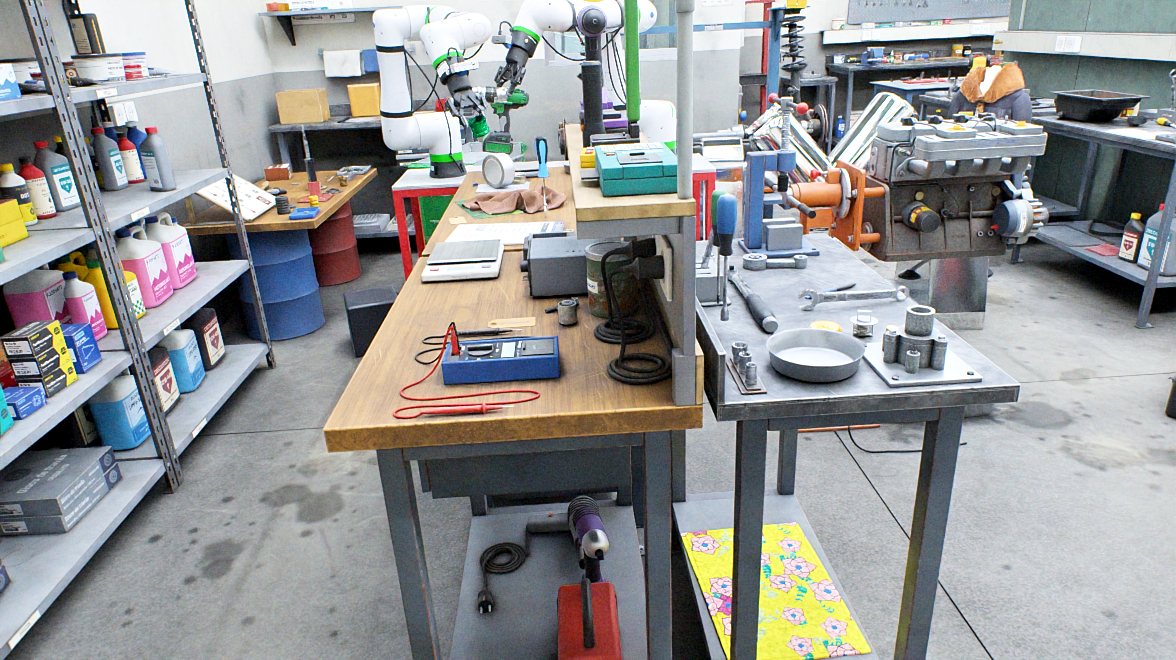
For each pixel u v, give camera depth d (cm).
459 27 250.3
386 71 288.1
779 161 171.3
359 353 360.6
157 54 360.4
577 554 193.9
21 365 209.4
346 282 471.2
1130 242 367.8
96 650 194.7
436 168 313.9
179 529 241.2
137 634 199.3
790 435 206.6
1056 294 396.1
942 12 768.7
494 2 498.3
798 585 179.1
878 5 763.2
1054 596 196.6
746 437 117.0
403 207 306.0
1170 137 338.4
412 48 501.7
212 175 305.8
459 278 169.7
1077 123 391.5
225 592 212.8
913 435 273.2
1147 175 416.5
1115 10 432.6
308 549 228.8
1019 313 374.5
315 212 365.2
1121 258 374.0
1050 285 408.9
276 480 265.2
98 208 228.2
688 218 100.5
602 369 123.9
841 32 756.0
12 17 265.0
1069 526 222.3
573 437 115.5
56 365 216.3
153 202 260.0
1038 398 294.2
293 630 198.0
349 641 193.5
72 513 224.7
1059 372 313.7
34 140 272.3
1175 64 393.1
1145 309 347.4
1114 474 245.3
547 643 166.6
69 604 211.2
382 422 110.6
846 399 112.0
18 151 263.9
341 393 326.7
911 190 263.0
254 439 292.9
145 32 351.0
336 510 246.8
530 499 247.5
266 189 429.5
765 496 213.3
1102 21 443.3
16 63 241.5
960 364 117.7
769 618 169.8
